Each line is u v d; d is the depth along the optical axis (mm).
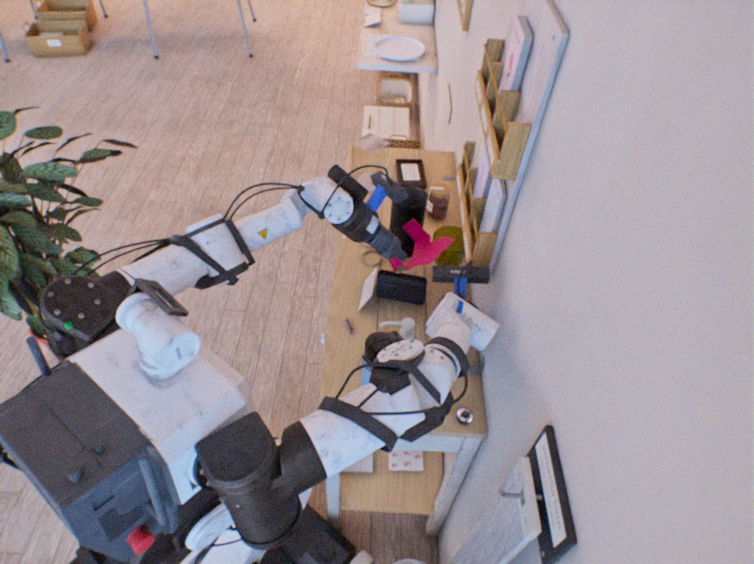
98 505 661
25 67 3896
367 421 707
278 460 681
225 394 751
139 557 884
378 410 720
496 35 1336
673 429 485
